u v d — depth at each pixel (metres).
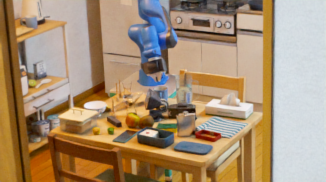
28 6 5.265
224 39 5.808
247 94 5.861
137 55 6.136
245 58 5.772
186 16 5.934
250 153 4.033
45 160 5.247
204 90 6.051
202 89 6.065
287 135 1.811
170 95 4.596
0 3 2.195
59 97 5.430
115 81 6.335
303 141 1.794
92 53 6.465
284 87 1.775
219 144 3.635
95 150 3.423
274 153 1.845
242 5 5.918
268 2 1.718
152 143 3.636
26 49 5.645
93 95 6.516
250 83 5.817
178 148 3.576
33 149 5.261
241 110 3.915
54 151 3.587
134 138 3.746
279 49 1.752
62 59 6.109
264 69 1.776
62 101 6.187
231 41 5.811
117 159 3.369
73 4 6.135
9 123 2.307
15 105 2.323
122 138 3.726
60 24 5.320
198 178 3.533
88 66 6.440
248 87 5.837
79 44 6.283
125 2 6.034
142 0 4.278
